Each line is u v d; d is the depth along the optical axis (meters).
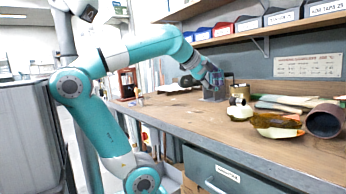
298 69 0.861
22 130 0.291
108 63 0.418
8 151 0.286
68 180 0.417
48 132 0.329
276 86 0.937
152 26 1.814
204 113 0.797
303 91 0.843
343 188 0.303
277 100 0.734
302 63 0.843
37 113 0.297
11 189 0.294
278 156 0.412
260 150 0.445
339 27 0.721
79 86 0.393
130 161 0.457
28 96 0.289
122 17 2.092
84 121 0.415
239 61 1.112
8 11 4.455
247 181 0.487
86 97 0.405
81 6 0.482
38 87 0.318
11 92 0.278
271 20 0.729
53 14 0.508
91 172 0.594
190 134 0.616
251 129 0.576
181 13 1.221
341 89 0.732
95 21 3.233
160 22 1.431
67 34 0.520
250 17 0.924
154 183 0.479
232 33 0.882
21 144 0.292
